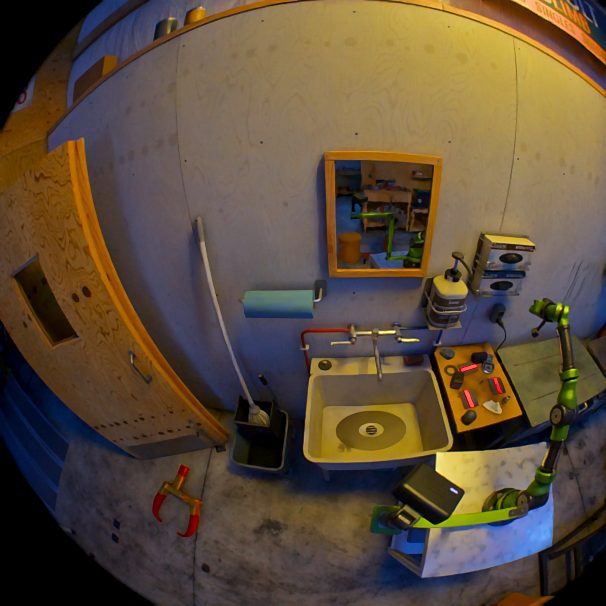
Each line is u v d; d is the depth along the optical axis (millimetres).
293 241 861
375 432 1141
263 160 689
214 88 516
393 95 577
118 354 723
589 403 805
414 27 415
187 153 638
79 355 582
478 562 283
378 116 620
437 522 181
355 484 1249
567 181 686
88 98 336
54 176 281
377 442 1088
